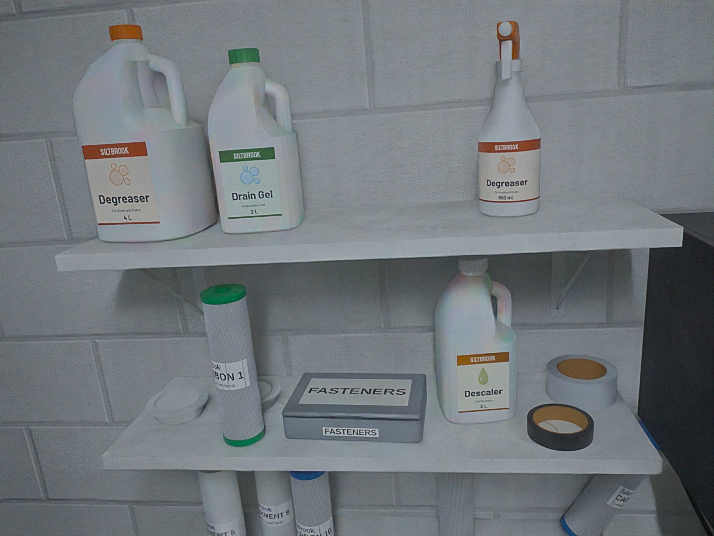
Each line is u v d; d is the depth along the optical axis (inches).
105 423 47.61
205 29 37.42
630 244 27.89
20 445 49.33
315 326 42.78
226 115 31.46
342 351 43.13
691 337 32.34
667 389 36.03
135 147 31.30
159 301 43.68
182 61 38.20
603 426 34.47
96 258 31.46
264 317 43.05
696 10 33.87
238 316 33.16
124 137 31.31
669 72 35.00
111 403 46.95
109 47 38.48
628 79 35.38
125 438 37.16
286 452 34.30
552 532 43.94
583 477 43.90
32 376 47.07
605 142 36.61
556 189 37.82
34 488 50.56
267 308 42.80
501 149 31.38
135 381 46.05
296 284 41.96
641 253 38.41
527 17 35.02
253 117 31.39
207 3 36.93
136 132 31.11
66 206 42.26
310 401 36.05
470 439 34.19
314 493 37.72
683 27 34.20
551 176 37.62
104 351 45.56
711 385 30.17
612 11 34.39
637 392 41.35
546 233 28.22
